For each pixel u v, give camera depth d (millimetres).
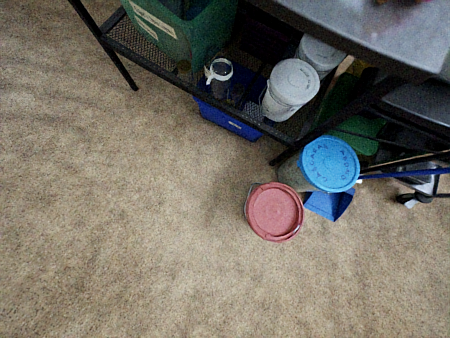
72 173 1077
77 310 927
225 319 980
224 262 1047
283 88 695
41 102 1164
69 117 1159
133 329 930
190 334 949
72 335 906
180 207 1096
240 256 1065
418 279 1160
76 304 932
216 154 1211
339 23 381
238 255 1065
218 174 1177
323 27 380
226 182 1170
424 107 602
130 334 924
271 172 1225
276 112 806
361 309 1077
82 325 916
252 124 872
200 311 976
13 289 928
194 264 1026
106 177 1091
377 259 1160
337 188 827
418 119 605
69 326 912
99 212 1039
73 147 1115
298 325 1016
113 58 994
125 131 1178
